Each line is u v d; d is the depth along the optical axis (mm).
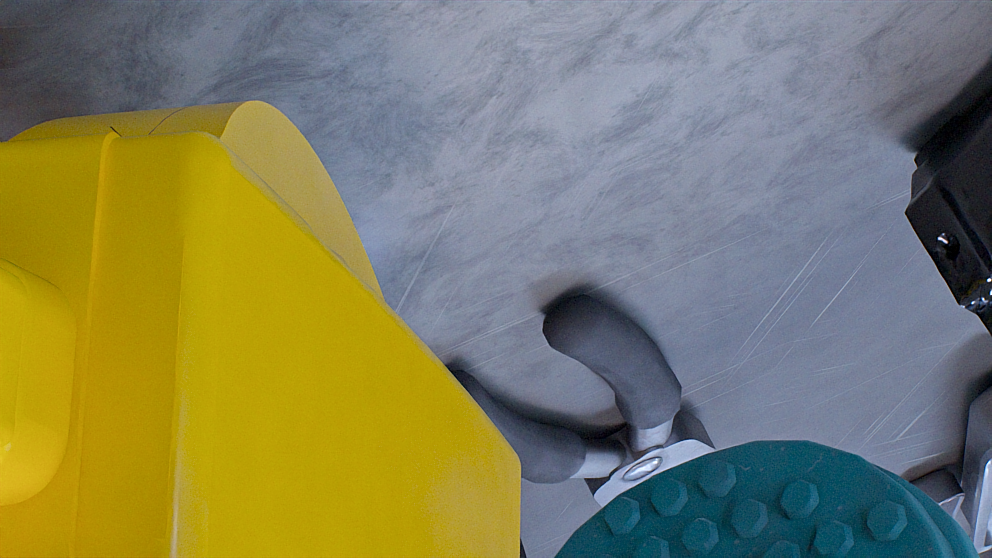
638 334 611
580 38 461
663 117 515
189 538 255
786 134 558
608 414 696
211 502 259
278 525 281
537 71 466
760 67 515
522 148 496
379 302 334
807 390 775
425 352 361
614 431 715
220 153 272
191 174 269
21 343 251
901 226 664
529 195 520
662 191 555
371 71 434
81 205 270
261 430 278
